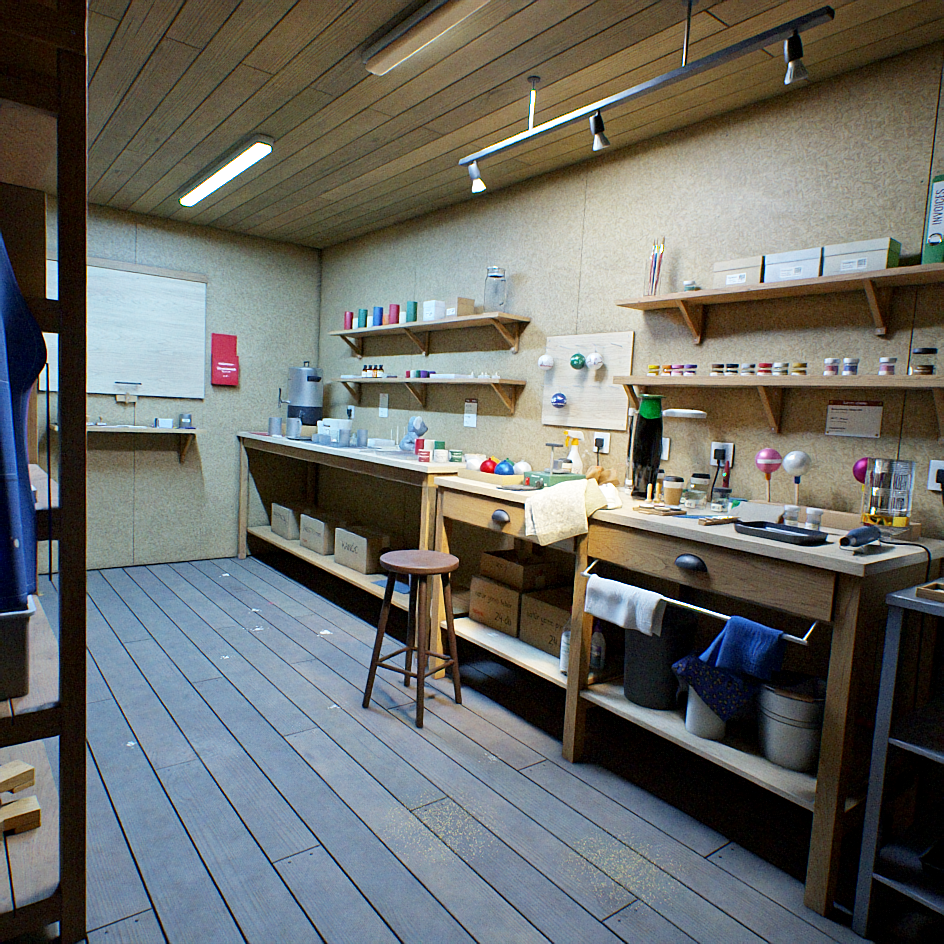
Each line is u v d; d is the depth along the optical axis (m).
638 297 2.544
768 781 1.749
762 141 2.331
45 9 1.217
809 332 2.214
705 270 2.511
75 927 1.429
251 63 2.262
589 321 2.964
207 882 1.630
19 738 1.333
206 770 2.112
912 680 1.931
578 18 1.900
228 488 4.795
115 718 2.412
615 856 1.807
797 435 2.250
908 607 1.480
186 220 4.391
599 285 2.916
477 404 3.591
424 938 1.495
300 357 5.013
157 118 2.764
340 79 2.340
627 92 1.937
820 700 1.758
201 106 2.624
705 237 2.509
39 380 4.019
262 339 4.827
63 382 1.310
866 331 2.078
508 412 3.362
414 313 3.834
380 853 1.769
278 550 5.071
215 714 2.494
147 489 4.473
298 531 4.543
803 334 2.230
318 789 2.043
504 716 2.596
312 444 3.867
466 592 3.480
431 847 1.804
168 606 3.691
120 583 4.075
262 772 2.130
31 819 1.600
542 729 2.507
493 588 2.832
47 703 1.379
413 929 1.519
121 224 4.216
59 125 1.270
